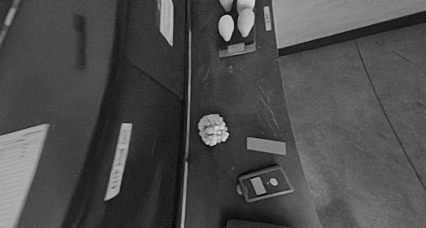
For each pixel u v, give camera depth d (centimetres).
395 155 94.2
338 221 92.1
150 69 34.3
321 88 113.9
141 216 30.0
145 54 33.3
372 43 114.4
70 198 20.0
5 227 21.0
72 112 24.8
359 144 99.0
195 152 50.3
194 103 56.5
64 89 27.0
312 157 102.7
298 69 122.8
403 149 94.4
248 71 53.6
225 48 57.9
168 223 39.0
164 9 45.3
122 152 26.0
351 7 93.9
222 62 58.3
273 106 47.2
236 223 39.4
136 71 31.0
